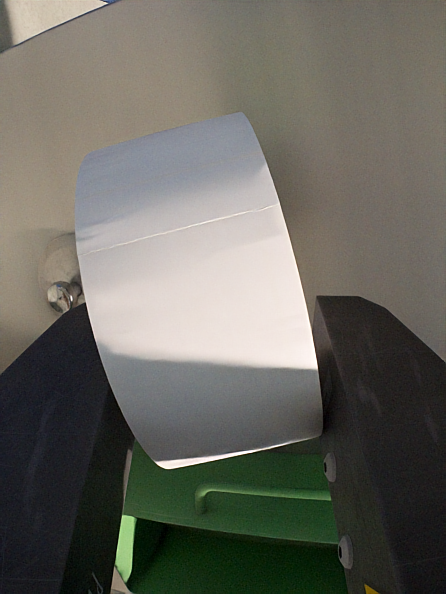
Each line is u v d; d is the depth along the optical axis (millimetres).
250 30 192
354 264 221
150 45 209
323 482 249
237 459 284
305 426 86
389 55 178
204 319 73
